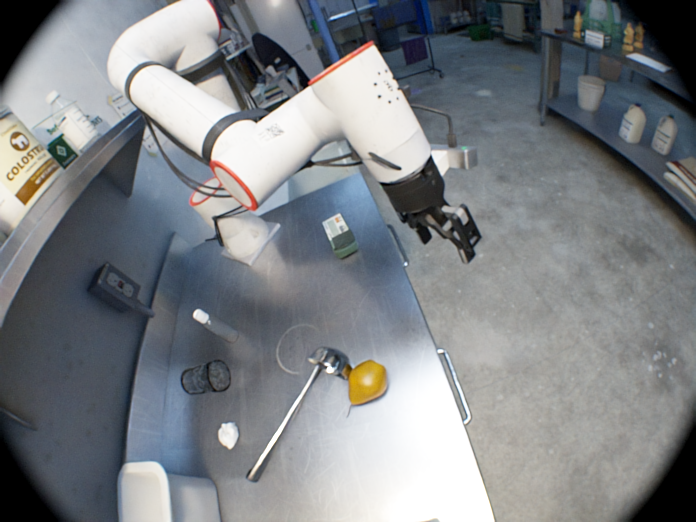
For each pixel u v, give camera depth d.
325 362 0.425
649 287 0.980
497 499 0.795
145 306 0.621
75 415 0.347
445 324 1.359
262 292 0.680
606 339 0.973
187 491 0.339
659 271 0.987
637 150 1.199
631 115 1.127
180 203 0.971
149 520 0.307
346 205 0.770
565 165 1.672
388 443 0.386
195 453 0.466
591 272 1.186
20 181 0.231
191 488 0.351
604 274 1.146
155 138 0.364
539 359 1.074
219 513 0.371
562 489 0.705
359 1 4.667
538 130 2.003
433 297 1.475
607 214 1.322
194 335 0.673
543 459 0.818
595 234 1.291
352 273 0.619
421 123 2.635
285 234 0.786
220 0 2.719
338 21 4.914
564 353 1.036
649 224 1.150
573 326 1.085
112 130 0.387
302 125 0.293
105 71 0.643
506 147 2.000
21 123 0.227
